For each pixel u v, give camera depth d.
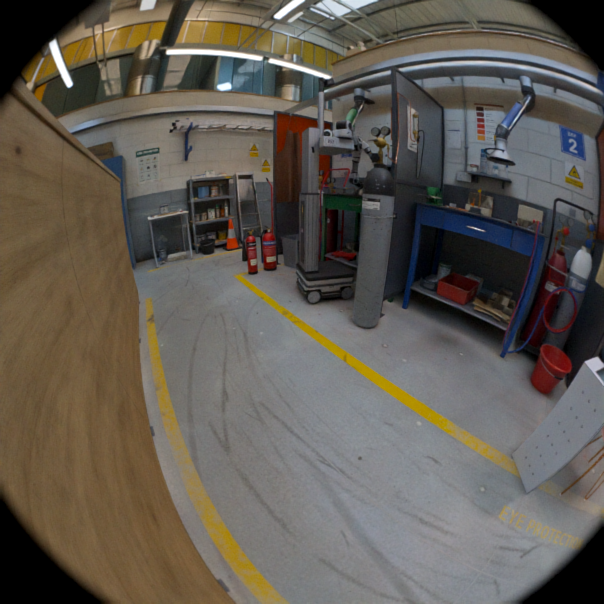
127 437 0.478
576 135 0.537
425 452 0.768
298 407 1.032
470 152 1.484
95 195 0.706
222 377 1.183
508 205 1.360
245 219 4.256
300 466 0.753
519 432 0.716
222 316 1.771
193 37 2.865
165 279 2.501
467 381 1.117
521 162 1.133
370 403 1.049
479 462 0.653
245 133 3.506
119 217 1.414
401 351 1.410
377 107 2.015
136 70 2.401
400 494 0.613
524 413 0.808
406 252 1.775
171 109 2.429
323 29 4.690
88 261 0.596
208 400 1.027
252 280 2.453
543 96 0.603
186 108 2.576
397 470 0.712
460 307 1.498
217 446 0.801
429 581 0.241
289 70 4.822
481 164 1.397
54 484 0.082
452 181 1.745
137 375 0.961
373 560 0.380
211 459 0.739
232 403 1.028
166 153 2.829
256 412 0.992
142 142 2.471
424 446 0.796
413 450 0.787
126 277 1.438
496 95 0.988
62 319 0.327
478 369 1.194
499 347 1.368
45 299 0.257
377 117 2.078
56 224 0.322
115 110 1.848
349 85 1.858
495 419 0.837
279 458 0.783
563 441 0.353
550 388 0.836
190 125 2.515
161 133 2.605
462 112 1.348
